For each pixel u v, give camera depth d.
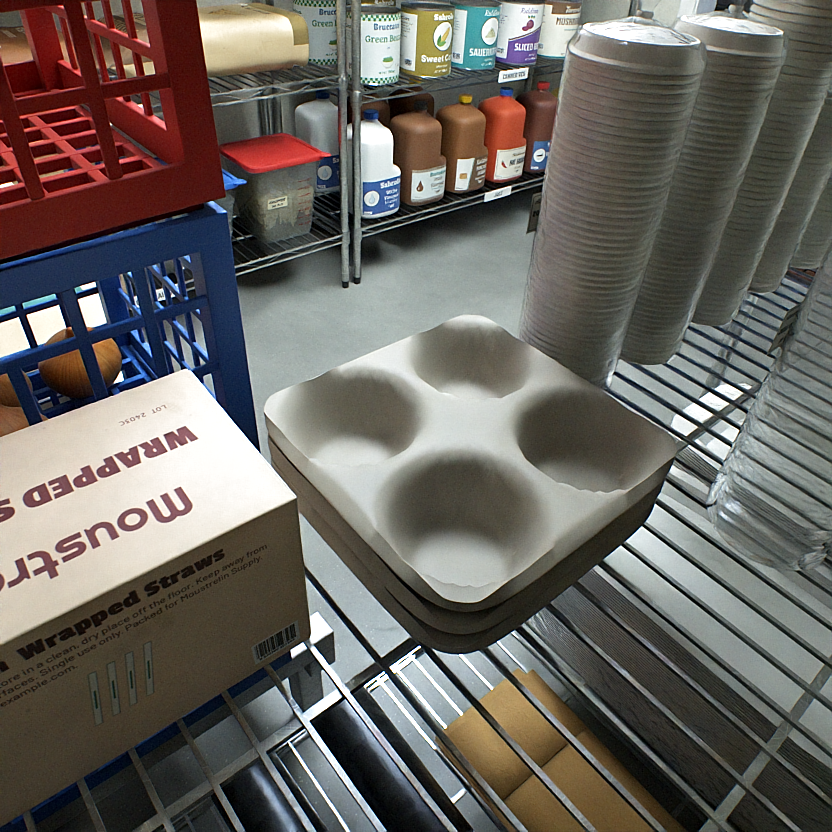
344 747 0.729
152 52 0.338
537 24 1.973
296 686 0.923
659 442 0.417
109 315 0.709
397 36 1.696
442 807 0.681
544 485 0.381
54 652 0.267
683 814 0.916
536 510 0.375
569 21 2.058
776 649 0.690
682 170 0.516
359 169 1.816
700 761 0.709
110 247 0.362
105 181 0.343
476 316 0.522
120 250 0.367
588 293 0.495
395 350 0.480
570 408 0.458
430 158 1.992
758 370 1.800
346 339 1.814
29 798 0.308
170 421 0.351
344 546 0.395
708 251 0.566
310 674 0.820
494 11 1.844
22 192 0.393
